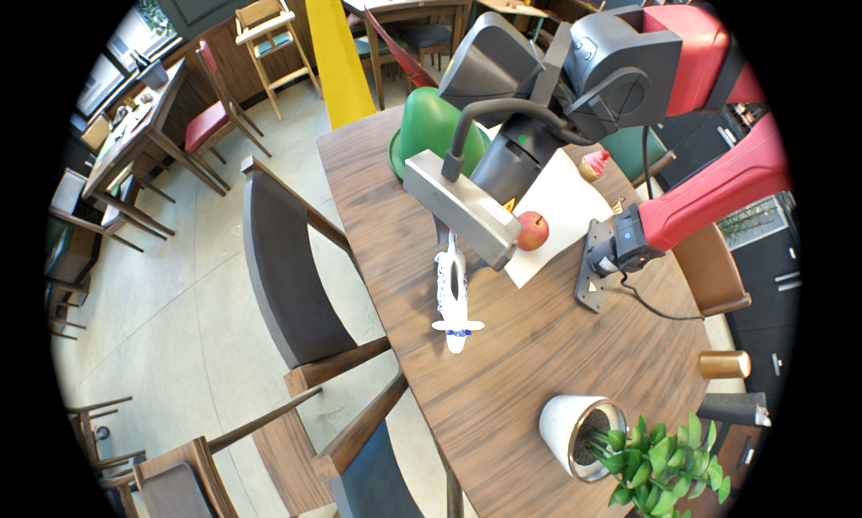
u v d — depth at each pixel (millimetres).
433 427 281
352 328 1038
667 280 358
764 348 655
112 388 756
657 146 373
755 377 723
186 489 232
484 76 111
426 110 300
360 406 930
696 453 78
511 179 164
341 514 161
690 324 326
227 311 1029
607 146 518
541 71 98
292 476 622
